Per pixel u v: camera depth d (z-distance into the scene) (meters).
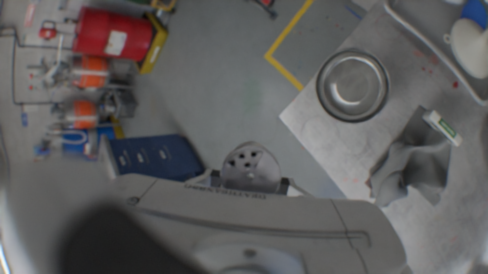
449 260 0.226
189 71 2.043
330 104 0.280
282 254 0.078
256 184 0.163
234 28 1.661
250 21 1.558
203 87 1.923
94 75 2.140
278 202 0.130
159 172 1.563
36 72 1.846
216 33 1.791
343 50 0.259
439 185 0.244
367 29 0.338
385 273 0.072
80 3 1.775
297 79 1.359
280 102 1.449
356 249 0.088
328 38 1.201
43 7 1.428
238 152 0.165
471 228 0.204
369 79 0.248
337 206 0.128
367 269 0.075
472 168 0.221
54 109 2.253
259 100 1.555
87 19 1.602
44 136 2.684
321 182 1.292
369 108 0.251
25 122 2.217
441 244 0.249
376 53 0.333
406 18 0.282
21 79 1.780
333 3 1.148
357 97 0.259
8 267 0.813
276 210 0.121
